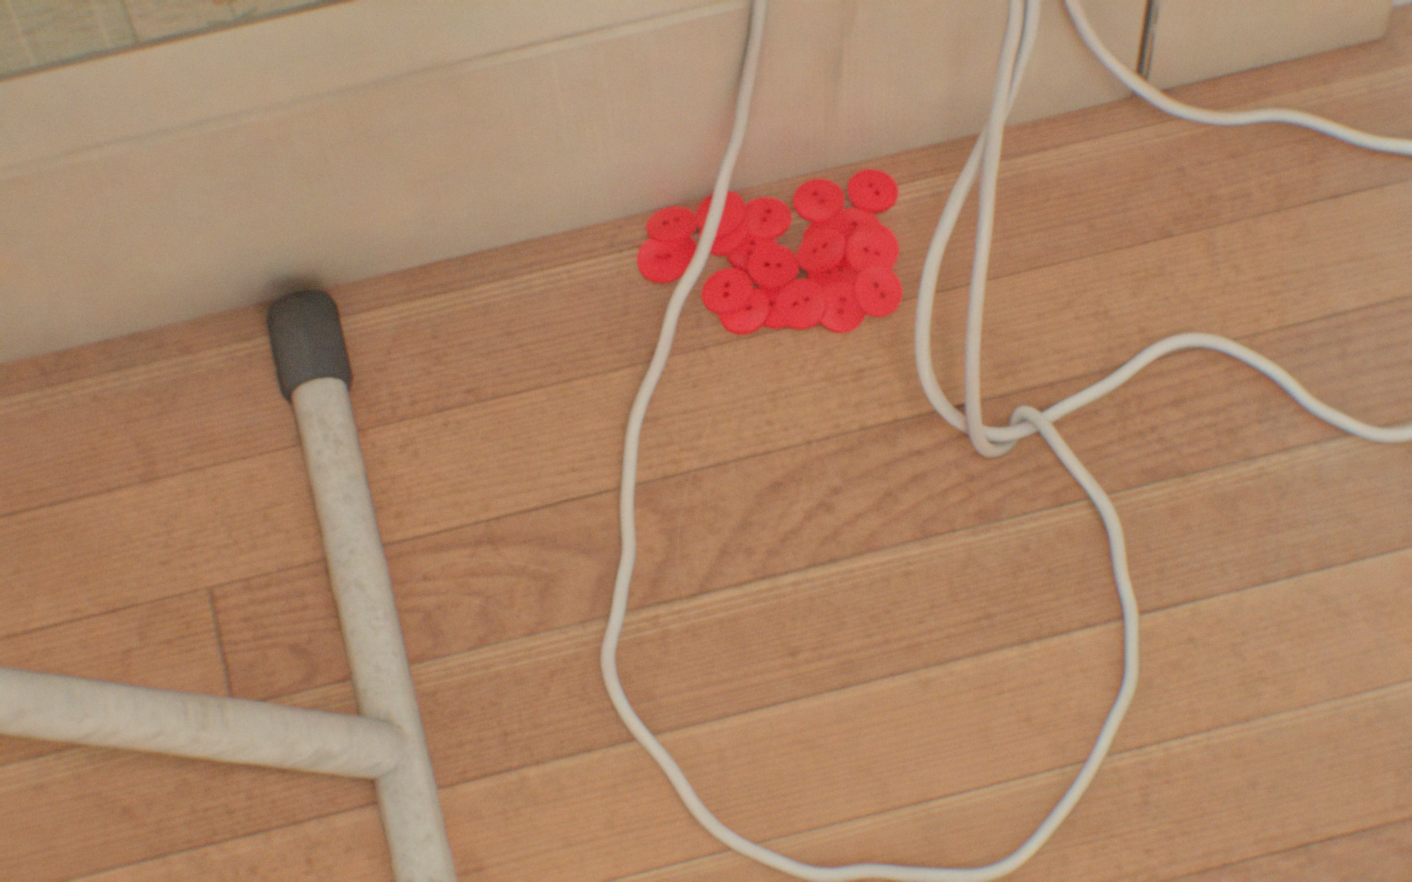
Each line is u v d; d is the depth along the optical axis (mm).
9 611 1391
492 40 1313
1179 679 1356
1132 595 1362
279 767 1292
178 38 1288
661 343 1427
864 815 1335
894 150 1470
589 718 1359
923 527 1390
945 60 1412
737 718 1356
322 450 1387
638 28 1332
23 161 1311
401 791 1318
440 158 1382
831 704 1357
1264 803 1330
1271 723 1345
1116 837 1327
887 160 1470
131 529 1405
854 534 1390
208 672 1375
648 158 1423
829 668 1364
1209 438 1403
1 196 1325
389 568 1392
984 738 1348
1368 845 1321
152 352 1443
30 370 1441
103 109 1297
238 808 1348
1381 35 1482
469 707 1363
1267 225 1448
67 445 1424
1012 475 1399
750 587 1382
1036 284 1439
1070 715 1351
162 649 1380
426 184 1397
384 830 1323
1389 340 1420
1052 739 1346
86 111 1297
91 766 1359
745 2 1335
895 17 1371
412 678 1353
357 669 1346
